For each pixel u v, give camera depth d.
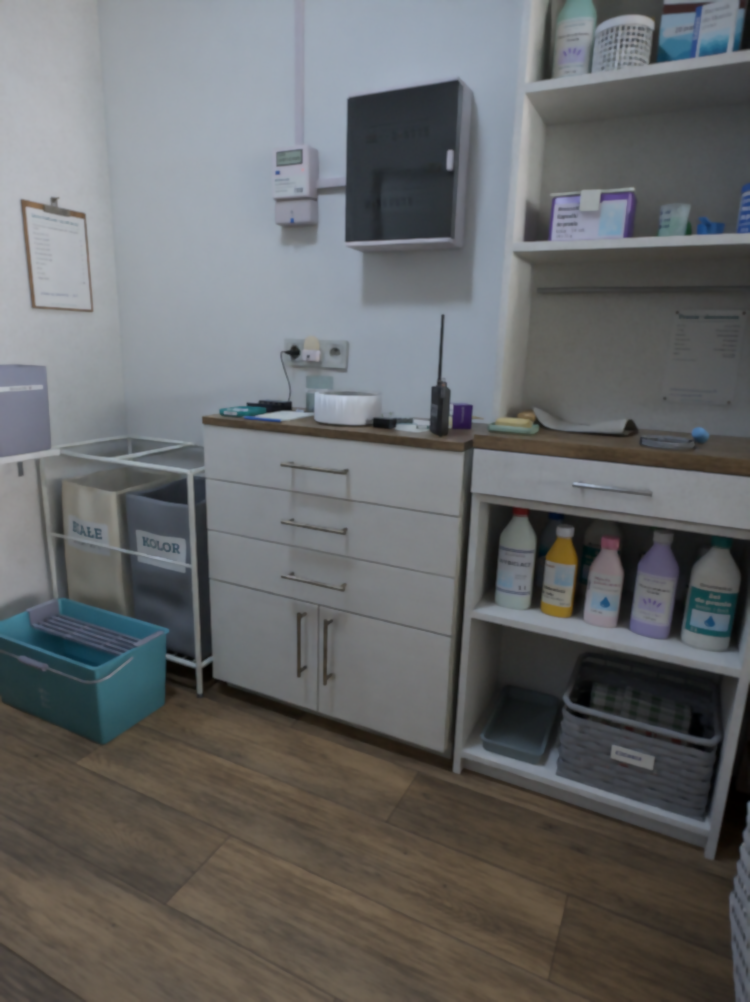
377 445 1.483
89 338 2.145
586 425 1.559
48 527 2.061
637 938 1.169
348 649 1.649
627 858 1.351
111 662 1.625
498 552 1.649
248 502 1.695
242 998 1.042
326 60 1.707
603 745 1.430
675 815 1.384
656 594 1.346
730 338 1.415
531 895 1.253
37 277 1.937
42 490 2.029
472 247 1.638
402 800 1.502
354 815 1.450
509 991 1.066
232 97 1.858
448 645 1.511
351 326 1.842
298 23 1.706
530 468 1.331
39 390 1.844
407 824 1.428
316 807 1.472
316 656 1.703
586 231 1.359
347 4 1.650
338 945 1.138
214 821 1.420
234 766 1.603
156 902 1.213
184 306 2.102
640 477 1.237
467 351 1.703
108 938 1.138
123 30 1.979
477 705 1.673
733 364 1.423
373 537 1.542
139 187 2.081
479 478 1.387
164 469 1.766
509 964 1.112
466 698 1.557
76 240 2.039
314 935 1.155
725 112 1.335
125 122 2.051
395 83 1.638
